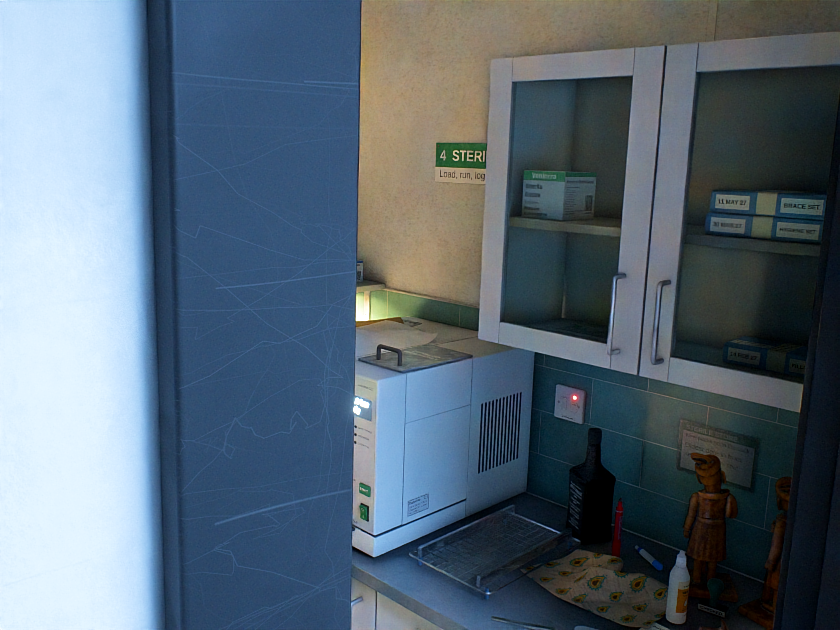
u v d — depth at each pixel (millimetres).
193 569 214
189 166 196
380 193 2484
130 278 203
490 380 1983
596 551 1876
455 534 1836
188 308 201
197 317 203
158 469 217
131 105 196
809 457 982
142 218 203
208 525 215
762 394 1402
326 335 235
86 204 192
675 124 1458
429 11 2262
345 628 259
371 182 2507
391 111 2411
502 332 1794
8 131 177
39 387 191
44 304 189
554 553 1859
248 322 215
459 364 1888
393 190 2442
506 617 1591
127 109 196
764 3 1632
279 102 211
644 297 1545
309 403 234
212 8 194
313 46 216
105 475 206
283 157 215
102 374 201
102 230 196
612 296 1544
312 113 219
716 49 1392
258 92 206
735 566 1801
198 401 207
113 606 213
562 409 2074
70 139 187
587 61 1570
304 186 221
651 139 1494
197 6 191
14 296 184
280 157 214
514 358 2040
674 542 1901
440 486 1907
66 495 200
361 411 1753
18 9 175
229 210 205
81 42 186
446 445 1900
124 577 214
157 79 193
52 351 192
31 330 187
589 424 2032
